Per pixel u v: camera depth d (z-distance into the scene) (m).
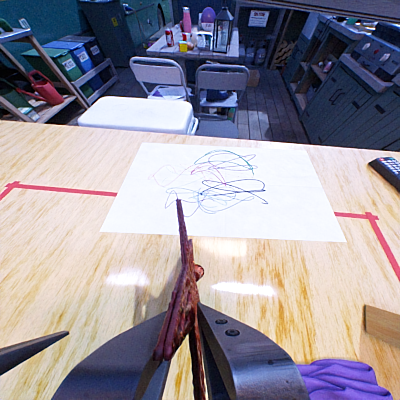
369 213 0.285
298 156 0.368
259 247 0.243
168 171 0.326
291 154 0.371
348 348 0.181
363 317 0.198
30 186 0.292
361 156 0.377
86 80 1.900
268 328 0.188
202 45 1.296
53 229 0.247
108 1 2.182
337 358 0.176
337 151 0.384
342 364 0.168
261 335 0.057
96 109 0.531
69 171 0.316
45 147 0.354
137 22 3.553
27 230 0.245
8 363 0.054
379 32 1.129
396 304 0.207
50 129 0.392
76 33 2.161
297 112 2.174
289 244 0.248
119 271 0.217
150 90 2.390
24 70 1.589
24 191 0.285
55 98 1.617
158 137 0.389
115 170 0.322
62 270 0.215
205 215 0.271
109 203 0.278
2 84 1.527
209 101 1.364
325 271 0.227
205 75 1.078
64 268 0.217
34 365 0.164
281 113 2.142
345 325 0.192
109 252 0.231
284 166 0.347
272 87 2.618
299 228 0.263
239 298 0.204
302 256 0.238
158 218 0.264
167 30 1.261
